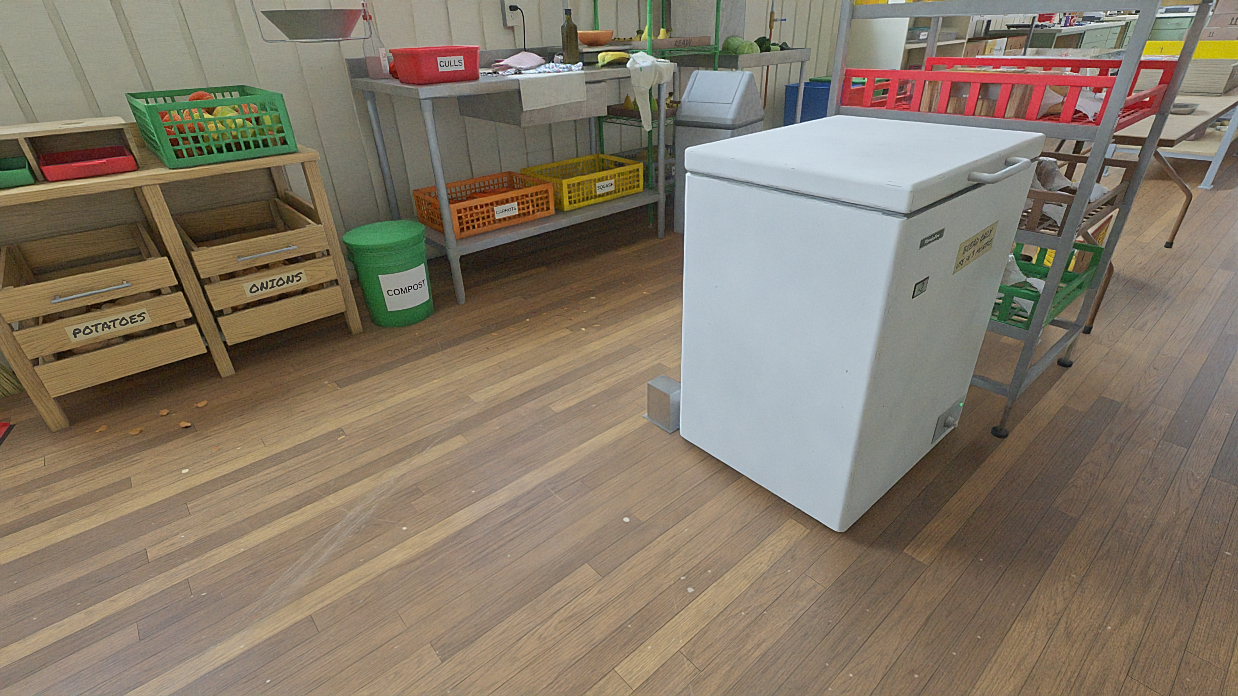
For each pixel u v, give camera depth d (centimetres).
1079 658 113.8
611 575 133.4
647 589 129.9
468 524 148.3
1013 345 218.8
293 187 264.5
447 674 114.4
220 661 118.3
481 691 111.2
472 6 288.4
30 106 204.3
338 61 260.4
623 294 269.8
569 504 153.4
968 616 122.1
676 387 176.7
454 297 272.4
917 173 105.6
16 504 160.0
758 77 442.9
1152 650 114.9
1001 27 689.8
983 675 111.3
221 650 120.4
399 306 242.2
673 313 250.9
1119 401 186.3
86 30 206.5
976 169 113.7
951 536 140.6
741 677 112.1
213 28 228.1
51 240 212.9
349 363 221.5
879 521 145.3
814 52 476.8
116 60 213.8
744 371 143.2
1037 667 112.4
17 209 207.1
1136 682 109.6
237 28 233.9
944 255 118.5
